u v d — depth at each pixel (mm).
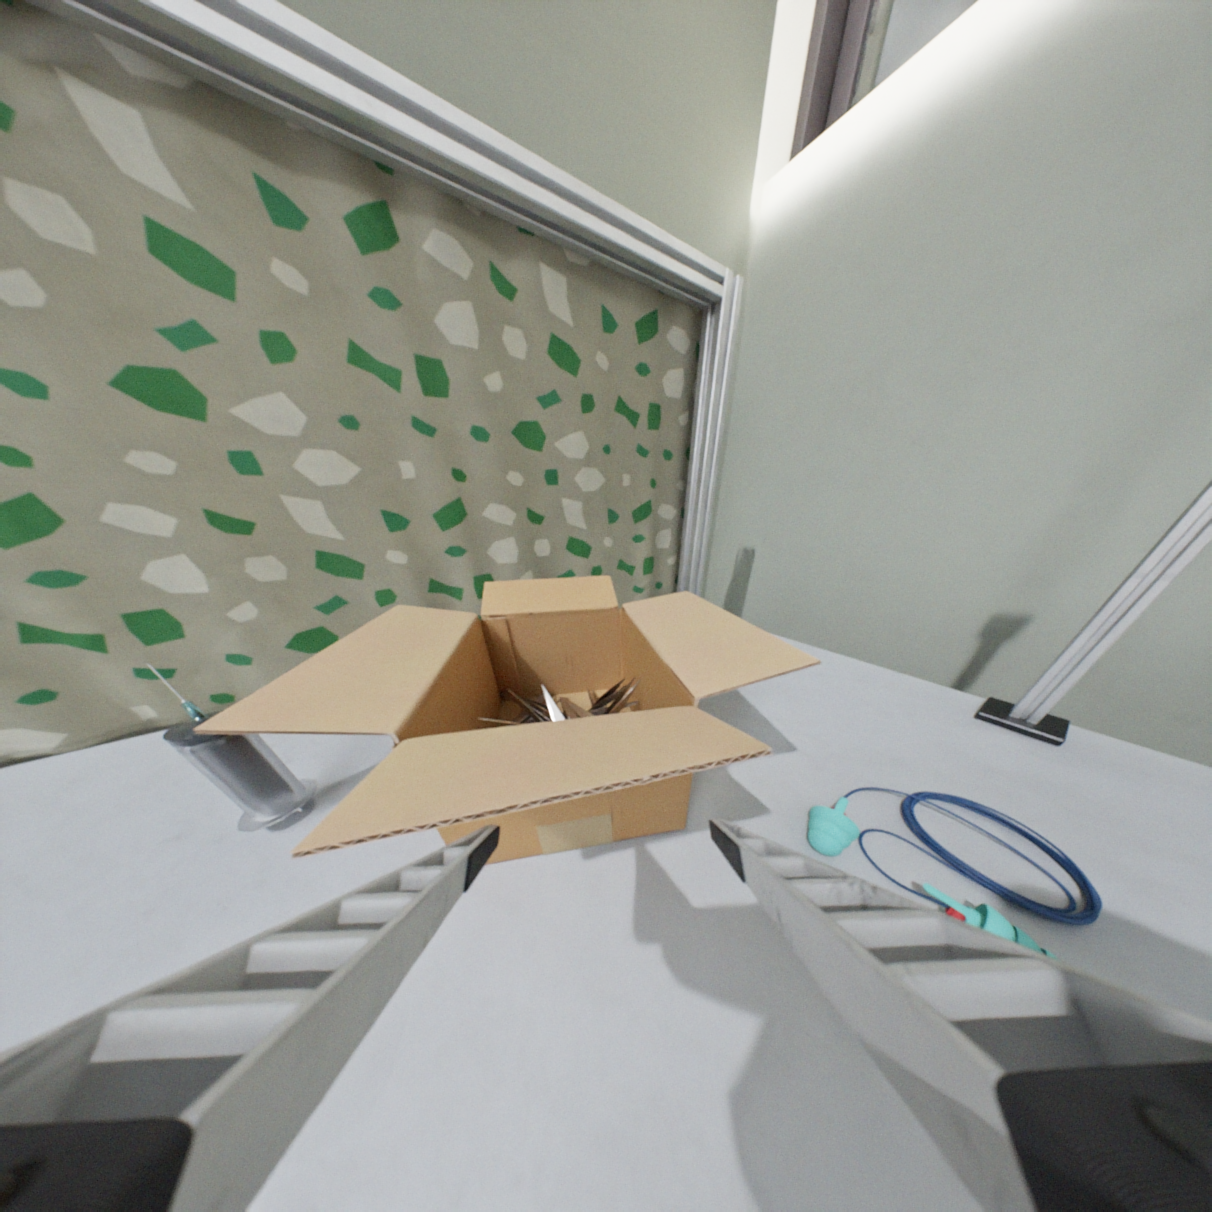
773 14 514
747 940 177
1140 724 464
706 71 499
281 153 259
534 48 399
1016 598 522
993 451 495
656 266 400
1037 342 436
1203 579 395
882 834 234
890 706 384
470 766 121
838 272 572
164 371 271
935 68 434
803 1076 135
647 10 438
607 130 466
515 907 193
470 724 263
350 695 169
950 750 313
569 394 443
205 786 282
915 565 611
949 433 525
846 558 701
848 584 714
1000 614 542
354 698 168
